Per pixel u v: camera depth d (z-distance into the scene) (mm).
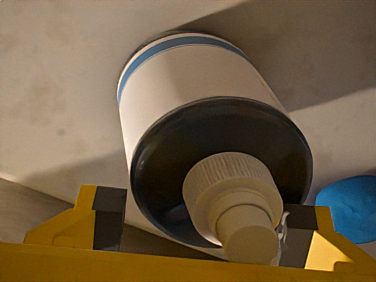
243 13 351
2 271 211
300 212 265
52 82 355
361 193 378
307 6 353
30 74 352
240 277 218
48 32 345
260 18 353
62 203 432
